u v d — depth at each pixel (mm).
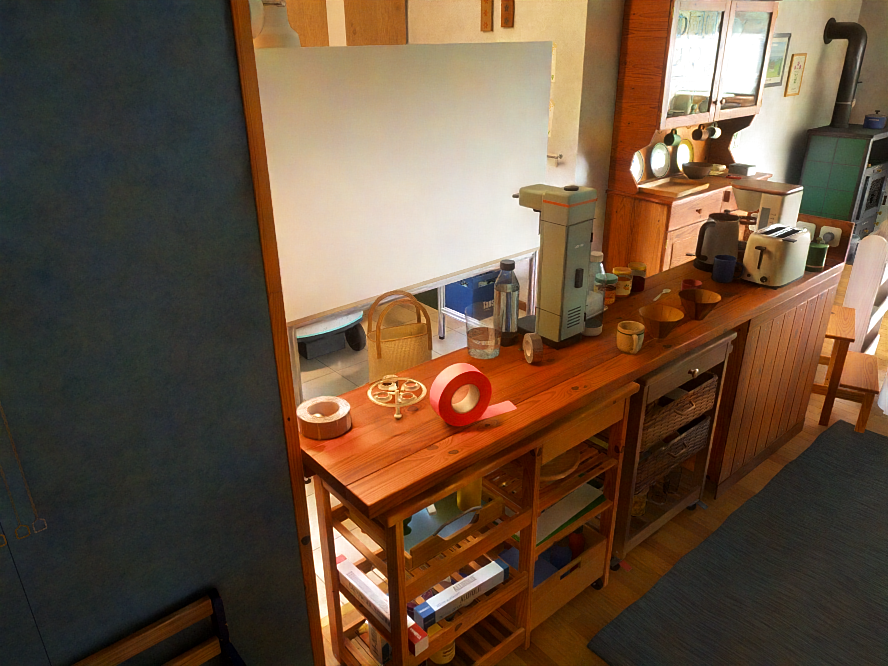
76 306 1171
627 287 2453
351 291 2680
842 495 2728
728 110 4231
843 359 3066
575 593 2179
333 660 2047
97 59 1076
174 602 1497
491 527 1800
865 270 3336
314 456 1571
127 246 1195
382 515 1459
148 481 1364
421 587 1621
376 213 2644
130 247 1199
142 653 1484
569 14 3706
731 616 2171
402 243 2779
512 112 2970
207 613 1494
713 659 2024
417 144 2674
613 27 3795
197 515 1466
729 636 2100
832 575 2328
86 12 1047
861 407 3103
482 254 3122
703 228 2657
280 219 2372
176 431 1370
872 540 2485
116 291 1207
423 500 1504
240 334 1396
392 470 1516
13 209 1065
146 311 1254
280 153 2296
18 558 1242
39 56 1025
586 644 2087
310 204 2434
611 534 2198
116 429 1287
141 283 1232
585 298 2076
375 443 1617
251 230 1340
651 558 2425
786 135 5603
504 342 2100
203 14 1158
